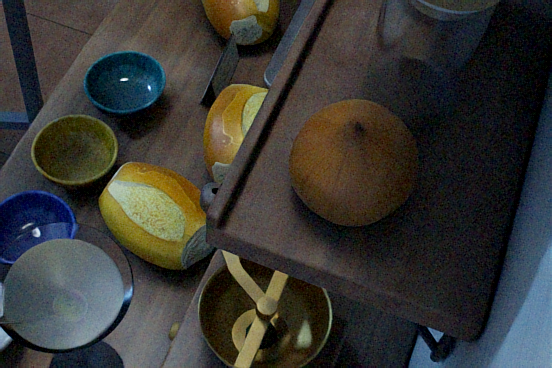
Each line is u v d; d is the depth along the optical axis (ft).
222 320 2.207
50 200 2.638
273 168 1.637
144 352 2.508
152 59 2.959
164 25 3.218
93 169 2.792
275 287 2.142
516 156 1.709
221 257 2.355
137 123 2.958
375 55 1.654
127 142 2.911
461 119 1.747
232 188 1.560
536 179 1.552
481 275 1.551
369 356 2.567
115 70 3.001
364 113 1.476
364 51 1.824
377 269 1.539
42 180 2.797
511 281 1.433
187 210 2.558
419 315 1.532
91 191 2.792
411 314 1.539
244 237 1.551
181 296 2.619
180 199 2.570
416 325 1.791
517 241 1.518
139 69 3.007
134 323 2.555
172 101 3.024
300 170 1.495
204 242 2.584
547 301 1.119
